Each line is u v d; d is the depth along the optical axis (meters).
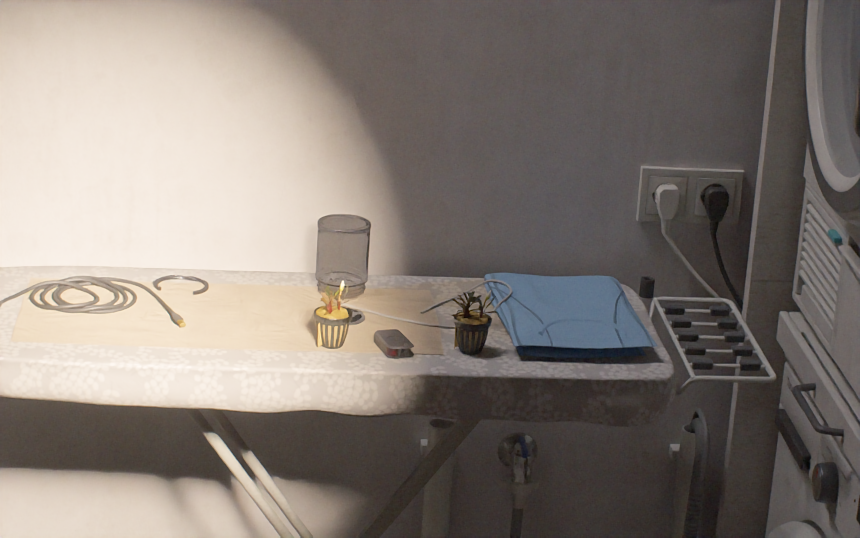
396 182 3.054
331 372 2.720
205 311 2.882
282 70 2.988
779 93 2.950
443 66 3.004
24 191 3.014
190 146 3.013
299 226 3.064
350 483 3.200
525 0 2.983
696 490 3.105
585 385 2.755
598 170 3.072
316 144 3.026
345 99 3.009
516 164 3.059
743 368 2.843
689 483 3.173
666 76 3.034
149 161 3.015
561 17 2.995
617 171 3.075
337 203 3.057
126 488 3.175
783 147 2.977
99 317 2.837
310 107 3.008
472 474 3.211
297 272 3.051
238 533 3.213
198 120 3.001
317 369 2.721
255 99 2.998
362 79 3.001
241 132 3.012
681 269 3.131
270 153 3.025
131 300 2.903
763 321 3.059
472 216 3.079
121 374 2.701
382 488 3.207
